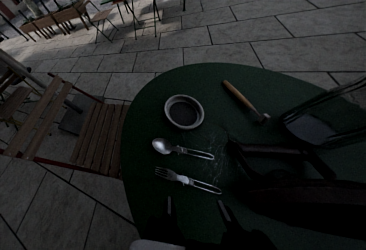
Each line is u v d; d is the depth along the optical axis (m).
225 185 0.263
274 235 0.209
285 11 1.290
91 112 0.820
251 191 0.209
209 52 1.312
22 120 1.747
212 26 1.548
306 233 0.200
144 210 0.283
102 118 0.759
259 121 0.304
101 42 2.389
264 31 1.231
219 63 0.450
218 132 0.324
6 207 1.062
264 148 0.258
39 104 0.601
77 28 3.496
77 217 0.844
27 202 1.025
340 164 0.229
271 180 0.210
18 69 0.827
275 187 0.197
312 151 0.230
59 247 0.783
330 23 1.046
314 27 1.074
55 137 1.346
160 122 0.394
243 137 0.301
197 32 1.577
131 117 0.442
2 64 2.342
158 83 0.492
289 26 1.167
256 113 0.305
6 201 1.095
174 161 0.320
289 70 0.939
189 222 0.250
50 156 1.220
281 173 0.247
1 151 0.474
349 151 0.234
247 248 0.125
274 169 0.253
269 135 0.287
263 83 0.358
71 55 2.516
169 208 0.175
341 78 0.803
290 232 0.206
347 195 0.160
